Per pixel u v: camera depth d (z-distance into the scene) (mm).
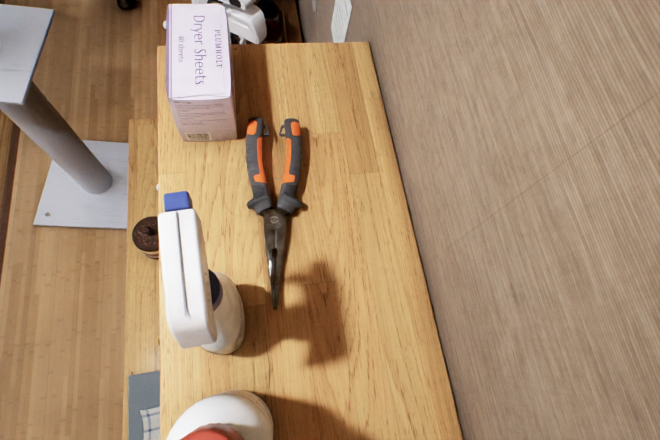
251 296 441
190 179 481
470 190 358
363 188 507
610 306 223
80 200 1839
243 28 967
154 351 891
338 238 478
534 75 264
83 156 1617
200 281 244
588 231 233
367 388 422
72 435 1524
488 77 314
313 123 532
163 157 487
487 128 322
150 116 2055
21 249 1741
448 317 428
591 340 239
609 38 207
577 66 229
